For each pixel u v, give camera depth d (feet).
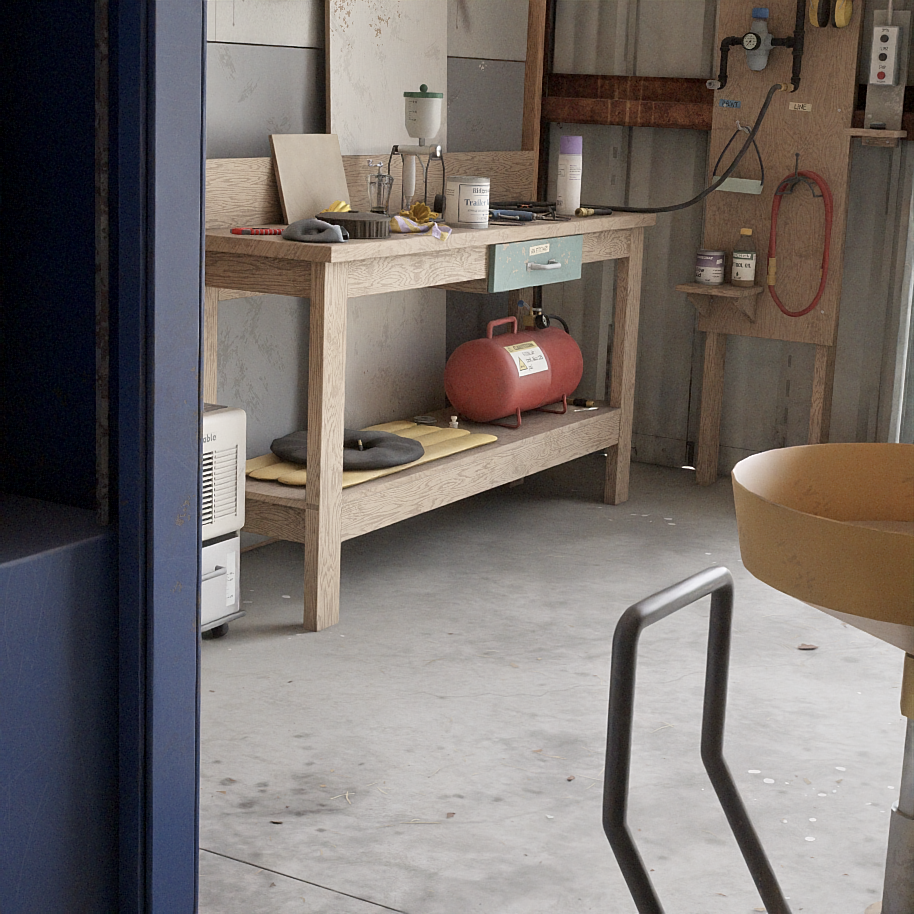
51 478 4.227
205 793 10.120
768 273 17.534
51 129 4.051
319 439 12.833
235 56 14.112
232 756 10.684
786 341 18.473
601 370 19.641
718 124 17.726
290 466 13.849
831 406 17.948
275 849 9.426
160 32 3.672
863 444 5.168
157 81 3.685
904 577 4.147
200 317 3.920
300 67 14.883
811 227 17.404
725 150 17.577
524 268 15.025
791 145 17.375
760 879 5.441
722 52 17.345
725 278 17.950
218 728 11.130
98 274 3.851
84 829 3.967
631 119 18.272
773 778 10.682
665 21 18.556
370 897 8.918
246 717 11.340
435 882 9.114
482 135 17.672
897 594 4.171
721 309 18.026
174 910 4.144
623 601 14.241
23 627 3.703
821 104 17.156
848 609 4.259
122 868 4.064
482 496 17.650
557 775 10.593
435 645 12.939
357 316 15.716
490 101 17.715
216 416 12.373
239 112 14.256
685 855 9.557
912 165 17.484
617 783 4.900
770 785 10.572
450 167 16.350
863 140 16.949
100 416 3.915
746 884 9.236
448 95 17.004
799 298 17.583
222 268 13.144
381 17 15.567
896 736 11.470
